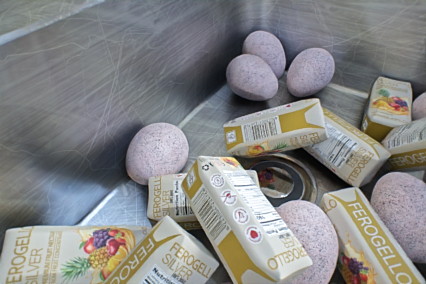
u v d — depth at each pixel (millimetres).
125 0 237
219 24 378
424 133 250
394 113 327
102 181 283
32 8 201
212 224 192
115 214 282
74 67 217
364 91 417
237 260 175
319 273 200
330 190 303
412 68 370
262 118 286
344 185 307
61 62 207
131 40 257
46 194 232
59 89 212
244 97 397
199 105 398
